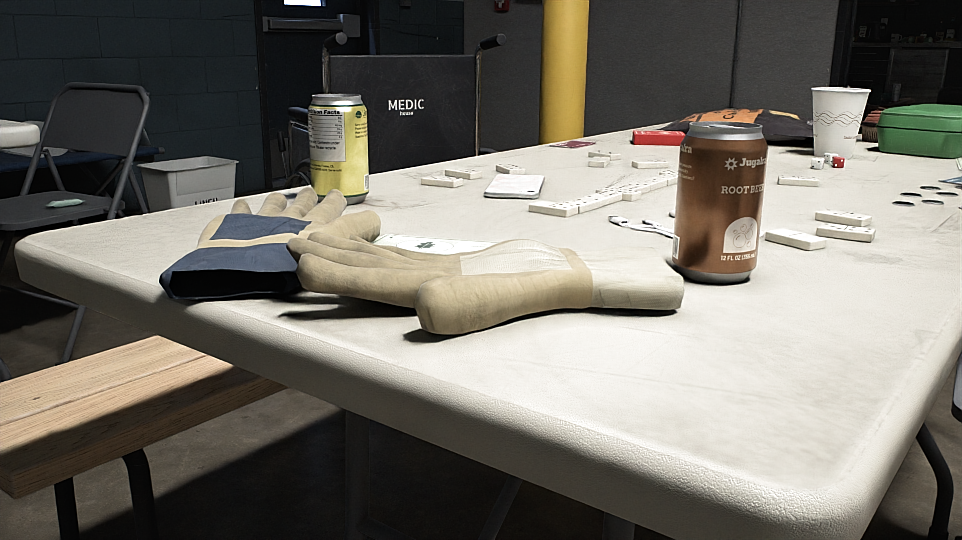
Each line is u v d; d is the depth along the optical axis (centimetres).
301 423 201.9
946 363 51.7
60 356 242.9
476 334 52.8
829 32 477.2
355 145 91.0
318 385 51.5
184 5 447.4
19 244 75.5
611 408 42.4
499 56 622.9
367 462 89.5
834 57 477.2
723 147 60.7
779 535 34.5
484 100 640.2
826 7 475.4
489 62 629.8
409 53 594.4
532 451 41.6
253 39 486.4
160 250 72.9
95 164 422.9
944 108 139.6
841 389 44.9
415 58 224.2
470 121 236.6
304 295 60.5
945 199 99.1
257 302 58.8
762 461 37.1
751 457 37.5
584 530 158.8
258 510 164.7
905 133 136.1
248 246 64.2
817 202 96.7
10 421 103.3
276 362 53.7
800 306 58.8
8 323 270.4
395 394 47.0
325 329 53.5
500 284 53.3
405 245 75.1
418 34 598.6
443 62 228.3
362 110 91.1
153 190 354.2
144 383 114.1
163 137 450.8
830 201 97.3
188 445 190.7
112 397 109.6
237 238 66.1
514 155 133.7
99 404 107.5
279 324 54.4
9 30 379.6
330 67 214.1
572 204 89.6
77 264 69.1
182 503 167.0
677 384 45.4
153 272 66.1
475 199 97.0
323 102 89.6
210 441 192.6
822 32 479.5
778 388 44.9
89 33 409.1
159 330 62.3
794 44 490.4
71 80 406.0
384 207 92.0
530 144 622.2
